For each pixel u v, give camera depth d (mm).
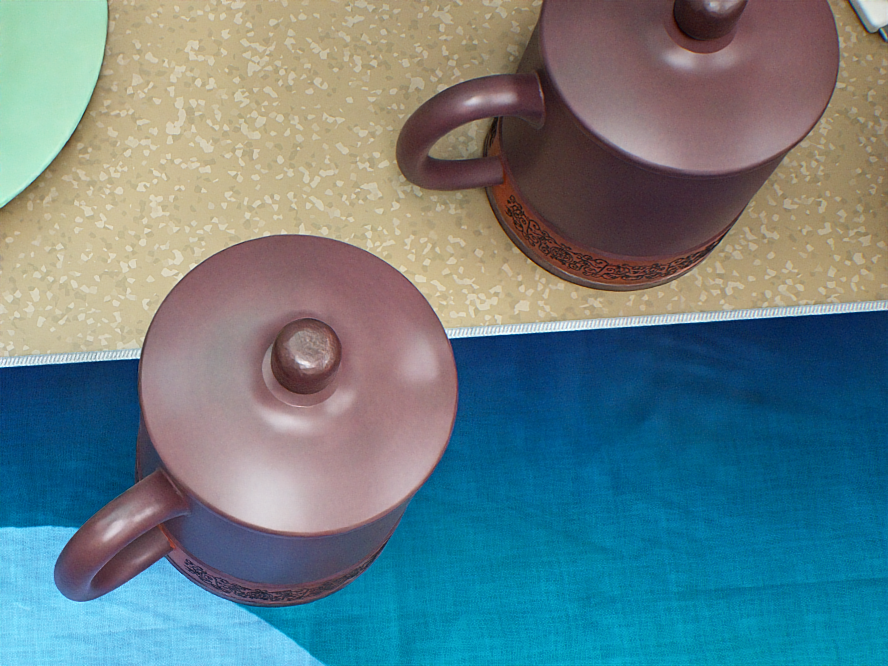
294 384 498
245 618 594
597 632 594
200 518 529
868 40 659
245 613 594
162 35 655
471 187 615
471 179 612
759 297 630
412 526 603
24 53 642
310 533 507
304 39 655
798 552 603
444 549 601
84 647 590
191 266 629
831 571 601
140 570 572
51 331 622
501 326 624
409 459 511
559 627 595
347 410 511
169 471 512
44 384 615
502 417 615
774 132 544
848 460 612
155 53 653
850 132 648
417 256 632
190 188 638
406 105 648
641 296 629
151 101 647
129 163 640
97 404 614
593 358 621
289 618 594
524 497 607
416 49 655
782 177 643
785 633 595
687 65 544
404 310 523
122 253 630
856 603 598
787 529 605
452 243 634
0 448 609
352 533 521
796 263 634
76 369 617
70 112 625
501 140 615
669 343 623
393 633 593
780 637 595
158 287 627
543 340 623
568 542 603
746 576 600
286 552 529
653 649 593
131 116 645
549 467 610
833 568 602
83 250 630
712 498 608
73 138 643
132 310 624
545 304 628
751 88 544
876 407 618
